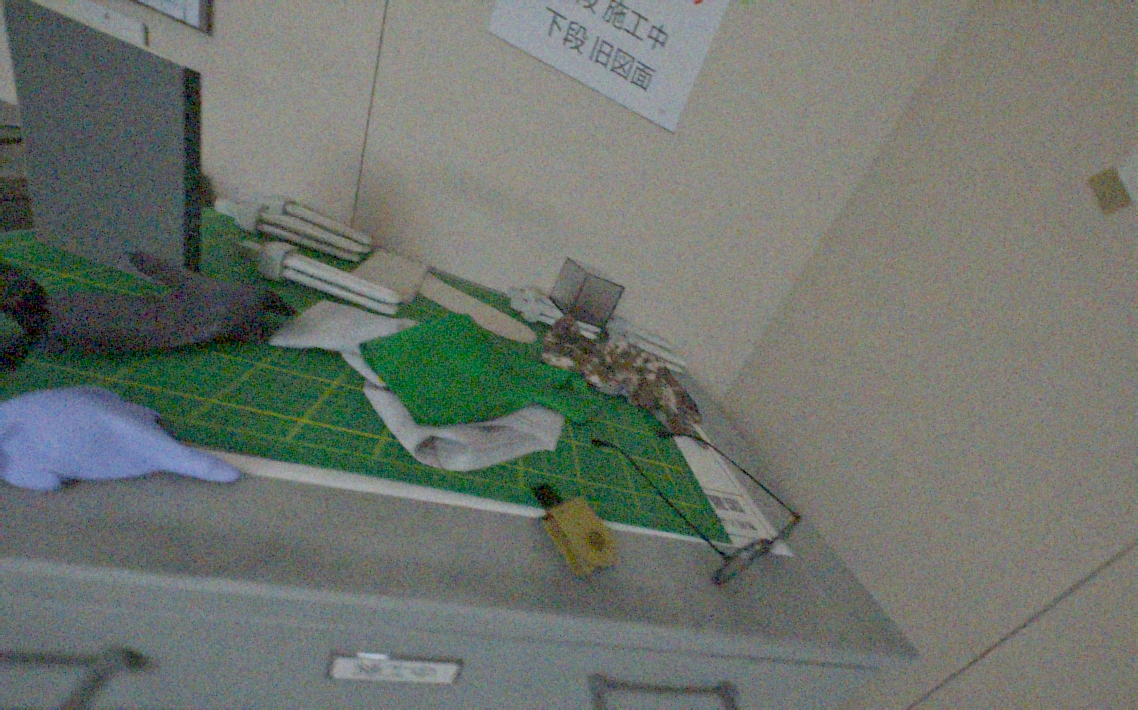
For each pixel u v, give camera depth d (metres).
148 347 0.243
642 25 0.538
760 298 0.760
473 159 0.585
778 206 0.682
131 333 0.241
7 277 0.182
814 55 0.585
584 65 0.550
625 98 0.574
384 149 0.563
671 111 0.590
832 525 0.553
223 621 0.173
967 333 0.469
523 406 0.354
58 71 0.258
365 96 0.533
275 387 0.267
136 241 0.301
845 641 0.274
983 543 0.403
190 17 0.462
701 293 0.737
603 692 0.232
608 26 0.534
